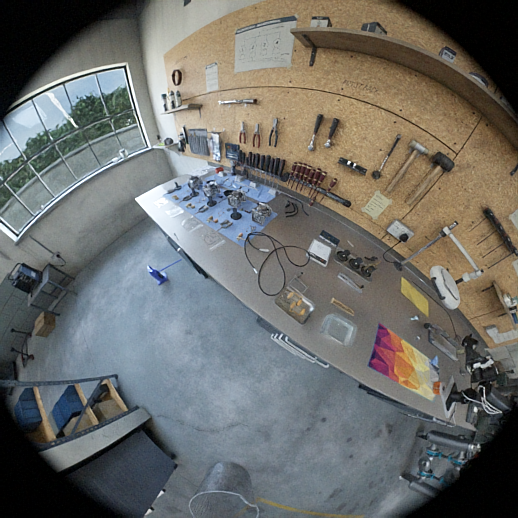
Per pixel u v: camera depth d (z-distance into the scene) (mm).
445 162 213
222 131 806
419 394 255
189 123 901
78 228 1008
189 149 1183
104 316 1005
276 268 587
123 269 1374
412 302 531
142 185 1594
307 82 350
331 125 452
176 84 555
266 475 404
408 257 592
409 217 504
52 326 633
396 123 283
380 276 617
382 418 652
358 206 681
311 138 573
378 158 443
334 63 223
